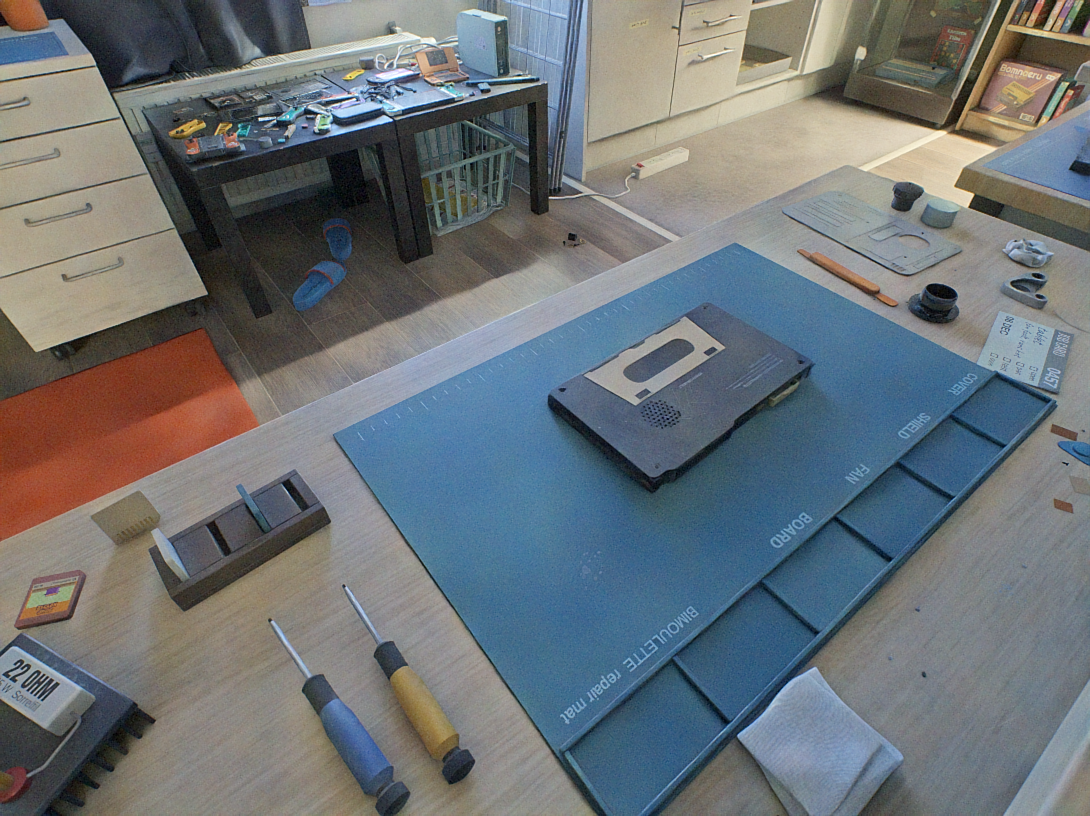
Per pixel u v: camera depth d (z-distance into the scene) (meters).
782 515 0.364
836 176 0.712
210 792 0.264
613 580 0.334
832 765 0.259
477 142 2.622
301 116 1.716
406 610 0.324
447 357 0.476
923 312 0.508
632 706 0.286
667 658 0.299
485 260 2.003
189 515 0.369
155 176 1.882
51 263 1.458
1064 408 0.431
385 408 0.435
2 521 1.257
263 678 0.299
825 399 0.437
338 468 0.395
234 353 1.661
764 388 0.424
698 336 0.467
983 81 2.674
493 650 0.306
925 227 0.622
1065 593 0.329
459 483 0.383
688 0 2.249
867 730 0.270
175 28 1.769
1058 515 0.365
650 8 2.163
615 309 0.518
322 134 1.616
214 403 1.508
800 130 2.819
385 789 0.253
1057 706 0.287
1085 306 0.521
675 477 0.382
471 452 0.402
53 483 1.330
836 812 0.250
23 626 0.316
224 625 0.318
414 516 0.365
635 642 0.309
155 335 1.720
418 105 1.736
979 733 0.279
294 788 0.265
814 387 0.446
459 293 1.865
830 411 0.428
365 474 0.389
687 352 0.454
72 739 0.258
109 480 1.335
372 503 0.375
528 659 0.303
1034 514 0.366
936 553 0.347
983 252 0.586
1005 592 0.329
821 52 2.927
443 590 0.330
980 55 2.847
